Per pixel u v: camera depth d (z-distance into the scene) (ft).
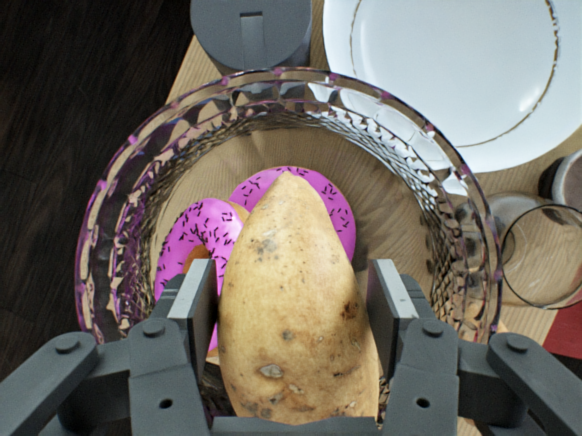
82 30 3.888
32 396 0.276
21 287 3.982
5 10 3.899
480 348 0.352
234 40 1.027
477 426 0.351
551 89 1.300
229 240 0.835
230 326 0.430
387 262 0.465
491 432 0.333
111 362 0.332
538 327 1.427
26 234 3.964
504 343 0.332
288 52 1.025
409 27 1.372
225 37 1.027
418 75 1.377
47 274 3.972
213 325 0.467
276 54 1.026
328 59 1.175
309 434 0.257
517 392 0.301
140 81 3.891
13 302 3.989
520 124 1.314
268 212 0.453
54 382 0.288
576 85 1.232
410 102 1.380
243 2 1.024
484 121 1.365
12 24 3.902
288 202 0.456
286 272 0.417
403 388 0.265
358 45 1.348
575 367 3.880
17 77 3.917
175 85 1.431
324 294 0.422
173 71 3.880
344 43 1.287
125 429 4.003
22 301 3.986
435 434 0.233
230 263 0.457
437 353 0.321
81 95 3.908
